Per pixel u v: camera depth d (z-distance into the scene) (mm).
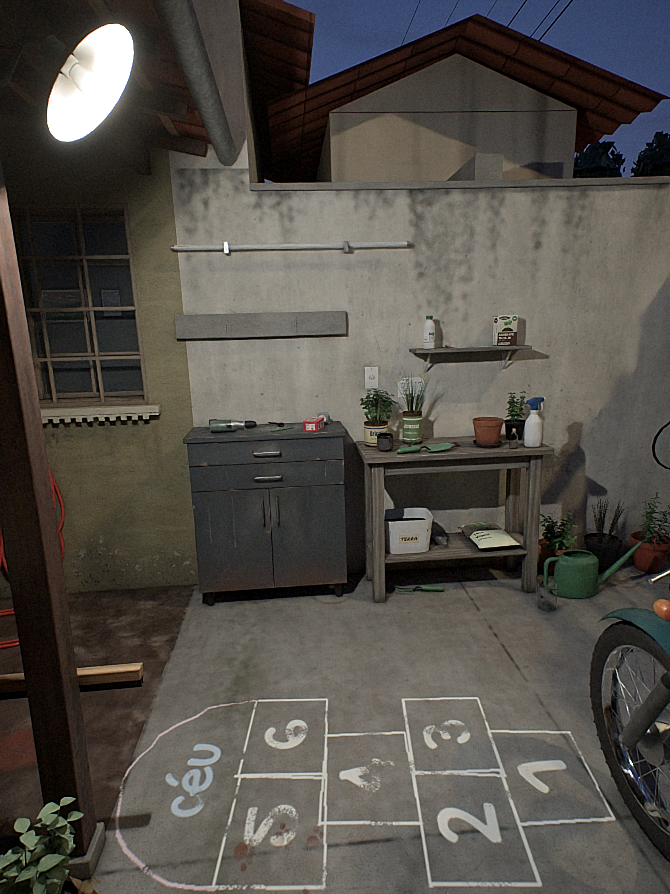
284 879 1526
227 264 2896
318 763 1910
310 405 3090
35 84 2156
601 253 3056
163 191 2798
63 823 1266
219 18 2665
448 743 1982
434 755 1931
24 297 2965
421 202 2917
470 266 3008
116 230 3005
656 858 1564
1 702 2284
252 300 2944
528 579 3018
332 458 2830
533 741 1984
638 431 3296
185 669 2449
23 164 2721
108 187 2773
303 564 2938
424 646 2564
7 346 1255
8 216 1271
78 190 2764
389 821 1687
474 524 3191
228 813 1731
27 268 3003
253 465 2801
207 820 1710
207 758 1948
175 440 3064
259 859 1584
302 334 2953
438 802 1747
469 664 2424
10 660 2568
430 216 2935
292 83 3496
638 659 2436
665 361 3219
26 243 2981
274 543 2899
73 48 1075
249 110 3234
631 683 2281
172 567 3218
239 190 2827
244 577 2924
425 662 2446
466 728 2052
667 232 3065
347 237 2920
